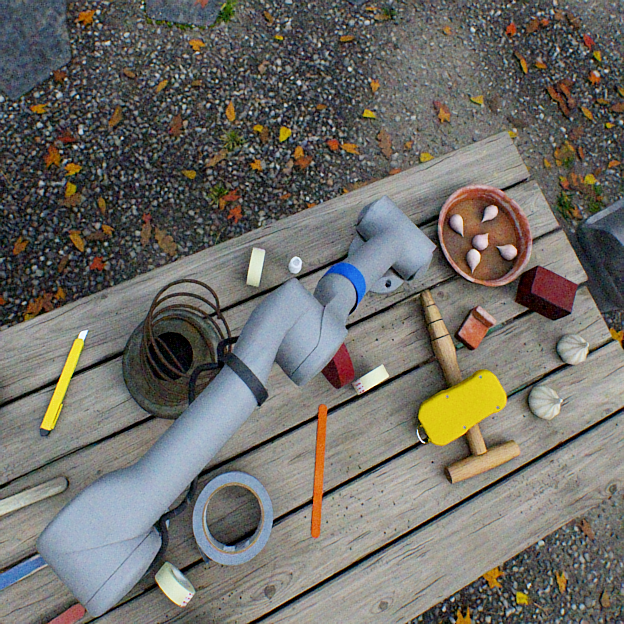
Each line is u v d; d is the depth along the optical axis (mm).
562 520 832
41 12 1834
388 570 780
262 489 741
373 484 806
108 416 779
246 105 1863
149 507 392
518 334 898
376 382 789
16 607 706
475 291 906
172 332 778
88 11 1858
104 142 1755
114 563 373
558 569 1622
